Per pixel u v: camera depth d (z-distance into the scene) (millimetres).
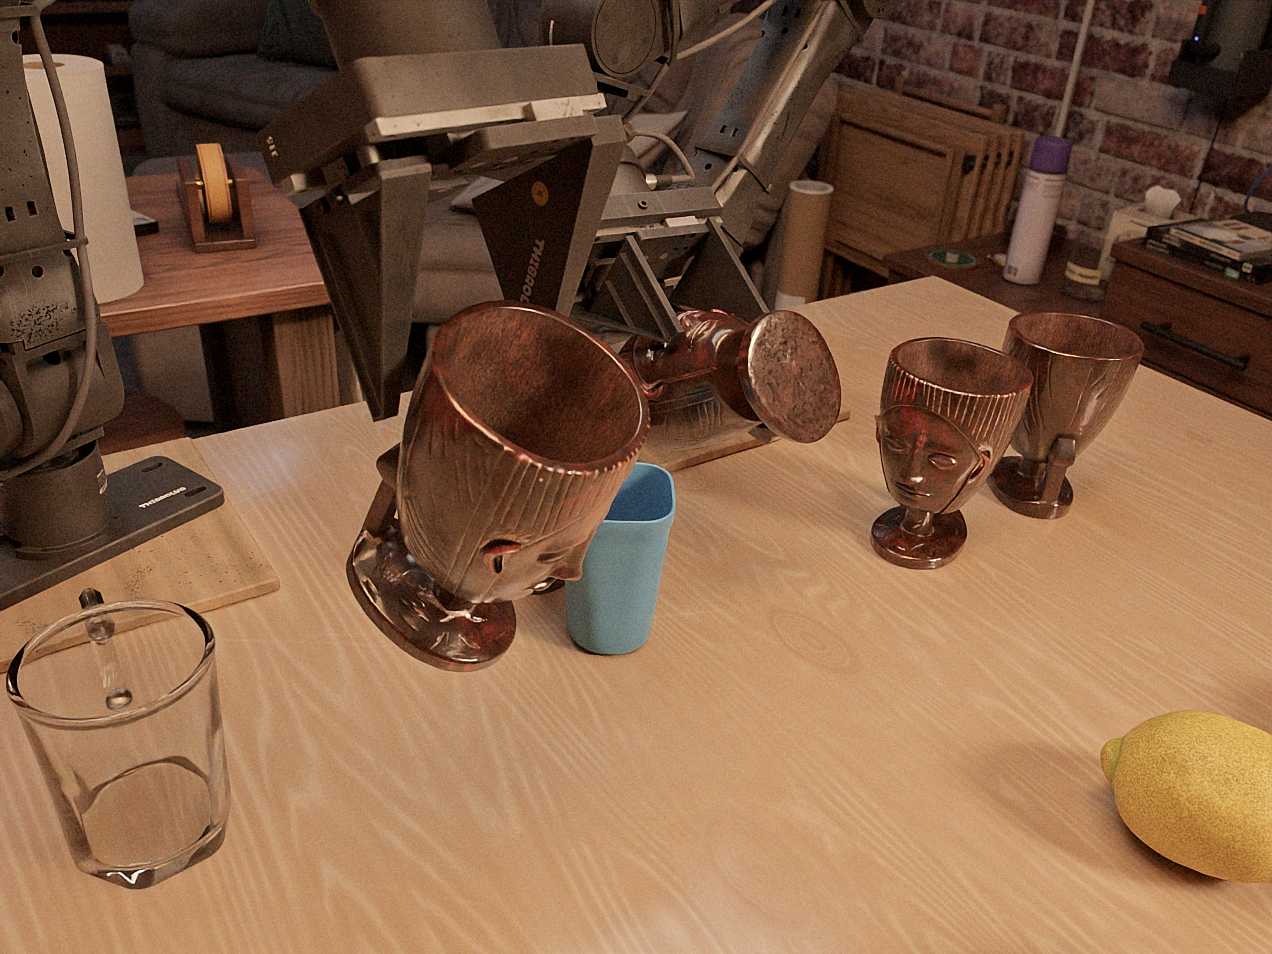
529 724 579
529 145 365
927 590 705
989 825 537
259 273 1246
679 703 600
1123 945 482
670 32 724
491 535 382
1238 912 501
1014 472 820
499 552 384
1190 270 1606
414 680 603
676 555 722
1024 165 2355
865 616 677
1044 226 1894
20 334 564
